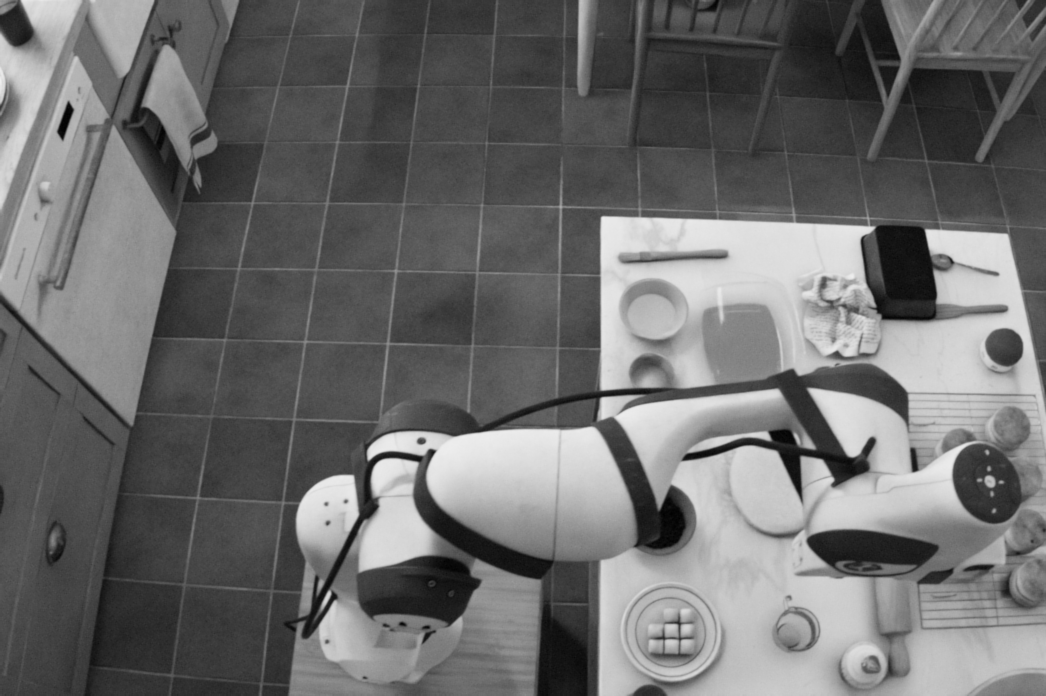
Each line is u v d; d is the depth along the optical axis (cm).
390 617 80.9
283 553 230.5
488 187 277.6
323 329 257.5
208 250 269.0
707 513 141.4
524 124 287.8
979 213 274.0
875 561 74.5
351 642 108.6
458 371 251.9
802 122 288.4
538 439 77.5
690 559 138.3
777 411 80.6
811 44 303.2
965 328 154.8
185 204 276.2
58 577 196.0
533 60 299.4
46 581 189.1
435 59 299.9
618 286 158.4
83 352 205.7
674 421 78.8
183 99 240.3
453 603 80.9
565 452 76.2
